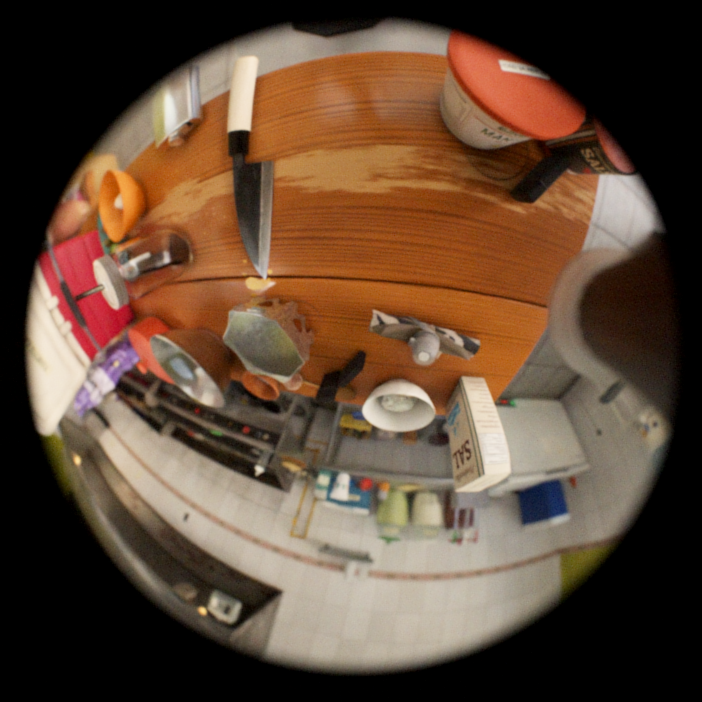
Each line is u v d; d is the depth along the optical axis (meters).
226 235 0.209
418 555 1.044
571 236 0.126
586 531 0.537
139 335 0.293
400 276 0.211
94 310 0.239
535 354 1.231
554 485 0.886
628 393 0.651
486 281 0.191
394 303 0.234
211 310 0.301
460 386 0.287
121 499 0.904
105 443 1.333
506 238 0.156
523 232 0.146
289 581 0.854
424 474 1.632
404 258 0.197
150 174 0.143
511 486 1.019
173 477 1.368
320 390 0.311
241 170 0.147
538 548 0.796
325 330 0.282
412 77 0.076
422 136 0.116
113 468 1.132
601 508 0.526
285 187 0.166
